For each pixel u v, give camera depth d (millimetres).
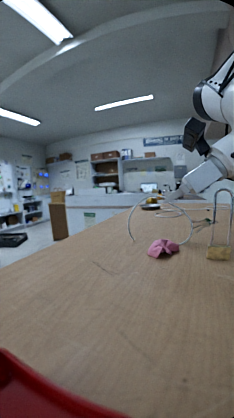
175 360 81
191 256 258
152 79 1882
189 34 935
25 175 4451
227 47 813
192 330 107
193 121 222
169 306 145
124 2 626
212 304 135
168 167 3749
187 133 247
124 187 4315
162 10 651
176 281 190
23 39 922
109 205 2258
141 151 3935
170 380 65
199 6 525
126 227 496
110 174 4044
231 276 177
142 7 673
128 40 989
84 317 137
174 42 1092
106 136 4224
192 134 238
